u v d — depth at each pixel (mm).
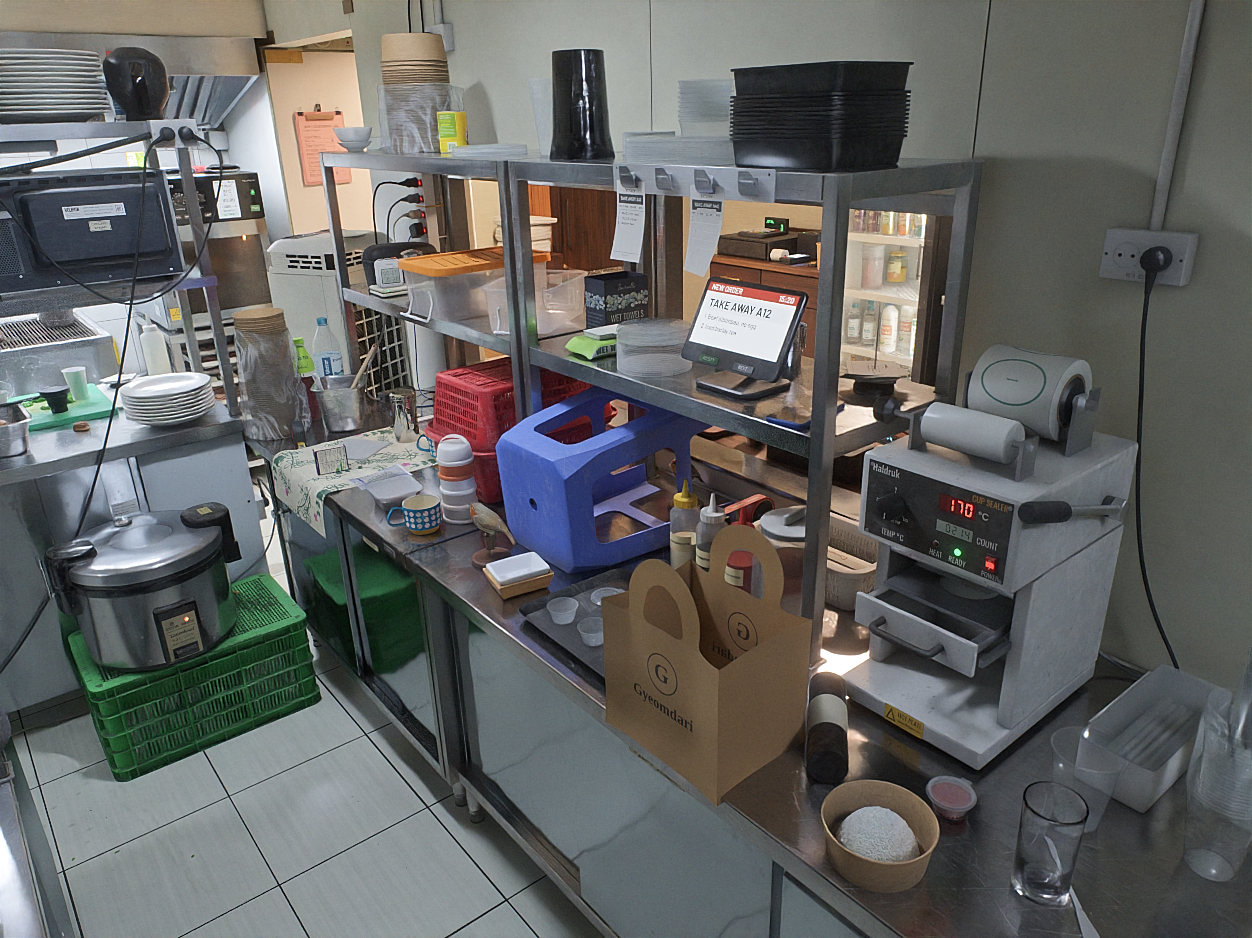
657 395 1721
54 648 2672
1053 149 1444
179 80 4075
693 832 1484
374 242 3172
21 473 2489
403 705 2485
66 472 2563
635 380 1766
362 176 4353
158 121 2460
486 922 2050
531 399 2093
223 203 4014
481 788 2230
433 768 2539
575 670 1592
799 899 1255
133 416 2746
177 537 2512
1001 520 1192
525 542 2031
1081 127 1402
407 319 2509
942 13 1528
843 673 1489
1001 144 1507
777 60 1820
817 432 1427
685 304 6376
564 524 1859
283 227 4329
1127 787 1243
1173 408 1403
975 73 1511
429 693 2295
